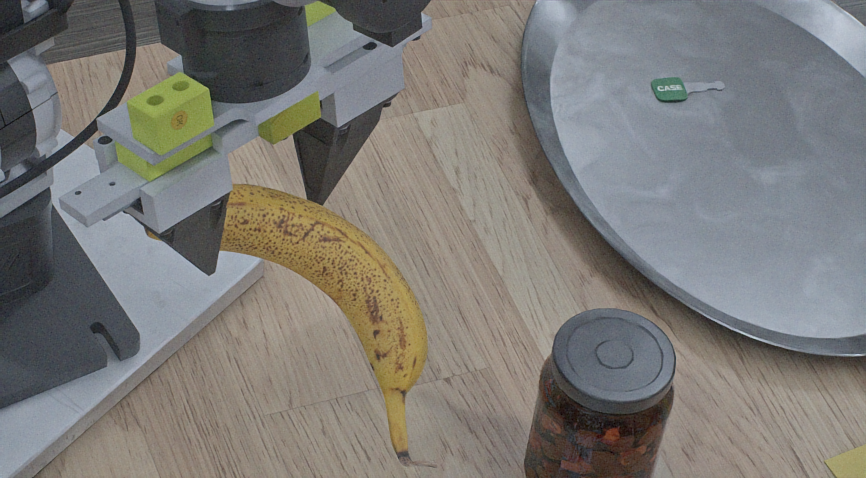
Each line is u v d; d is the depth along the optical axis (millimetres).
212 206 983
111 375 1260
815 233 1406
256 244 1037
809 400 1314
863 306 1366
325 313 1330
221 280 1317
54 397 1245
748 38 1533
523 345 1326
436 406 1287
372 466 1253
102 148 961
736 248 1391
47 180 1248
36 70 1173
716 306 1355
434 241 1378
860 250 1399
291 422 1270
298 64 964
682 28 1534
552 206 1408
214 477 1238
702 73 1503
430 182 1414
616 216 1401
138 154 945
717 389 1314
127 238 1334
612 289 1363
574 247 1385
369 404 1284
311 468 1249
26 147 1185
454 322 1334
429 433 1273
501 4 1541
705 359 1330
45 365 1247
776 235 1402
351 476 1247
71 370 1248
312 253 1043
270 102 960
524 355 1320
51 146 1198
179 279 1315
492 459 1264
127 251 1327
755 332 1325
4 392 1231
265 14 933
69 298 1284
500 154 1437
